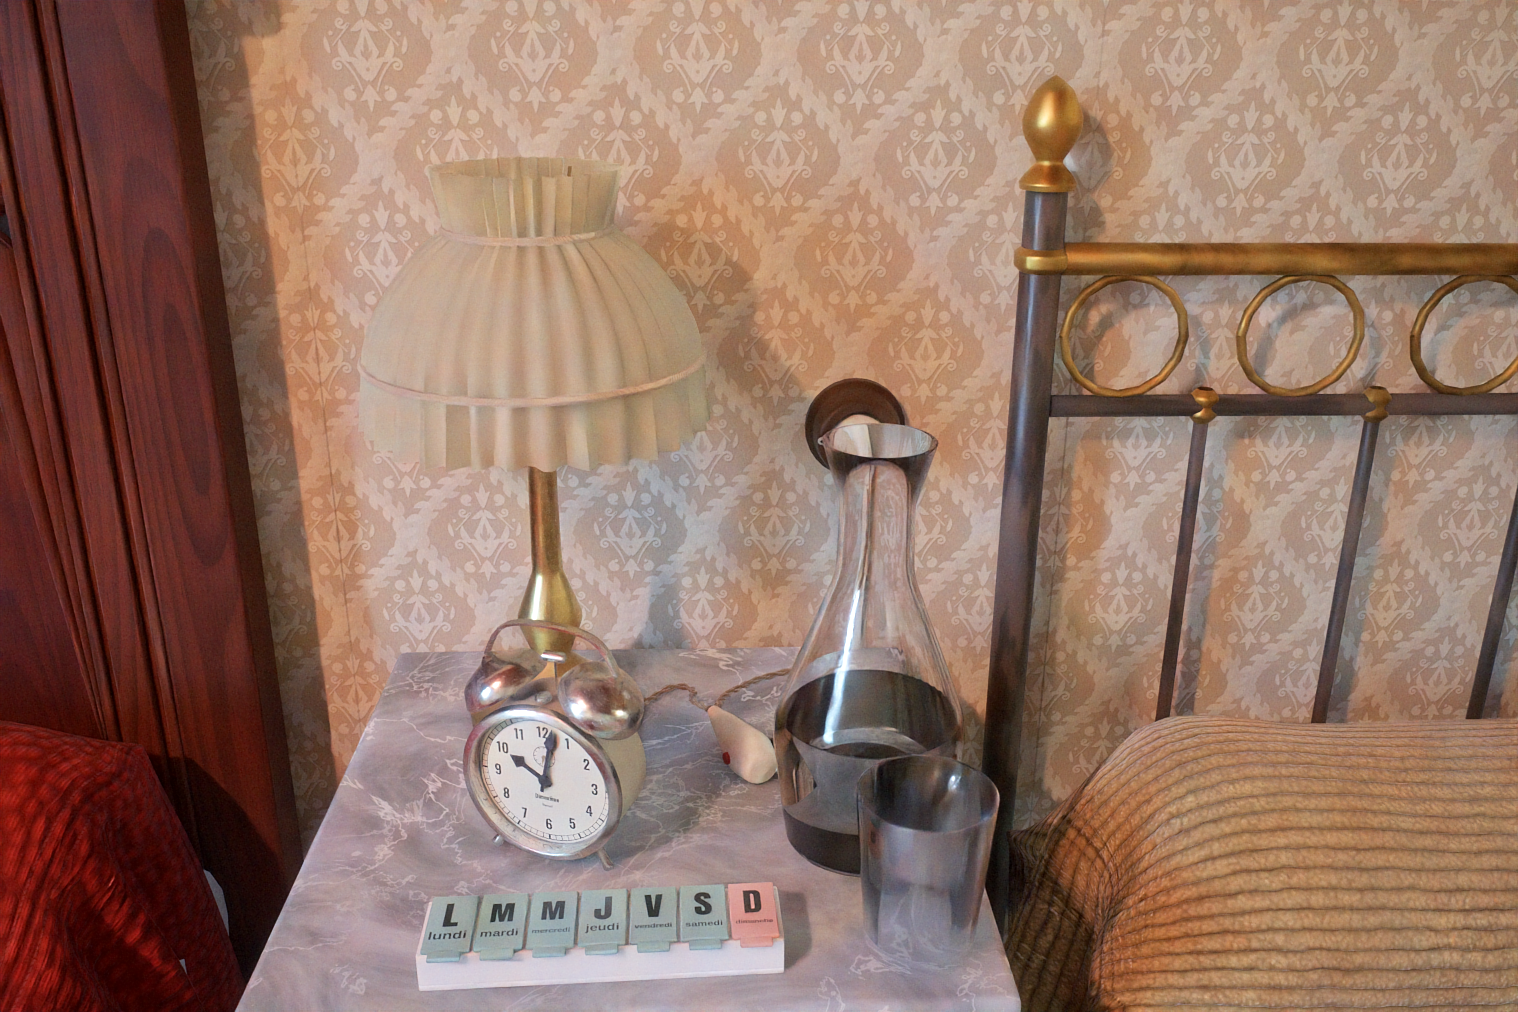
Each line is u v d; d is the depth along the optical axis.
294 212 0.879
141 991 0.823
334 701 1.010
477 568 0.976
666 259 0.902
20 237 0.818
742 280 0.910
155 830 0.885
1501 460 0.985
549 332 0.713
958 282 0.918
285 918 0.691
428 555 0.971
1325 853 0.774
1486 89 0.888
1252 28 0.867
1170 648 0.982
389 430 0.750
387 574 0.975
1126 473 0.974
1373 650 1.037
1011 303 0.925
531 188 0.717
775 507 0.971
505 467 0.717
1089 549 0.995
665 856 0.744
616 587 0.987
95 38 0.778
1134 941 0.785
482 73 0.854
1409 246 0.882
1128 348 0.940
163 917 0.883
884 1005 0.637
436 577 0.977
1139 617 1.017
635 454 0.751
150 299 0.834
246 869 0.986
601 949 0.635
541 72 0.855
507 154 0.873
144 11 0.774
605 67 0.856
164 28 0.782
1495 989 0.773
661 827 0.770
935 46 0.861
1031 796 1.070
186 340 0.844
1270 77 0.879
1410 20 0.870
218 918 0.957
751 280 0.910
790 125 0.875
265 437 0.933
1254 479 0.981
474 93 0.858
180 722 0.941
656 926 0.651
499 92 0.859
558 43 0.850
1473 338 0.950
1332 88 0.883
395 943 0.673
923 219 0.901
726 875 0.728
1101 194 0.901
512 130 0.867
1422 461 0.982
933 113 0.876
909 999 0.640
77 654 0.929
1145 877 0.805
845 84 0.867
